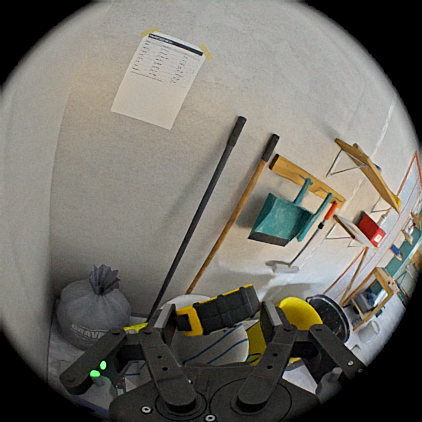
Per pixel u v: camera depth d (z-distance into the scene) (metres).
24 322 0.429
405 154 0.964
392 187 1.121
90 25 0.340
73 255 0.856
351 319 2.108
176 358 1.073
